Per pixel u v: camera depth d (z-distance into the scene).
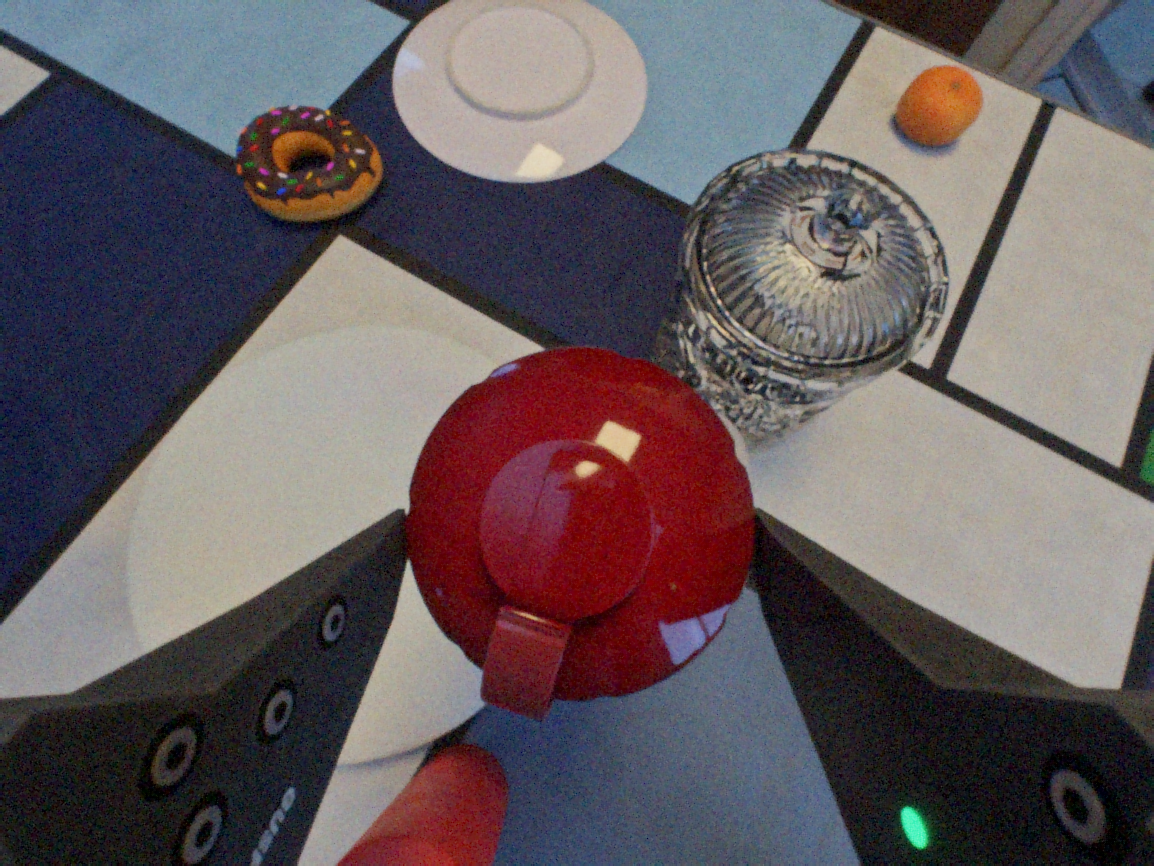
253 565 0.370
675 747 0.360
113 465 0.397
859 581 0.094
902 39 0.557
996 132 0.527
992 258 0.484
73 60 0.501
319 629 0.089
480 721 0.359
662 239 0.474
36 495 0.388
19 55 0.500
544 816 0.345
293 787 0.085
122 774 0.057
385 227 0.465
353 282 0.448
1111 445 0.437
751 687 0.373
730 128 0.513
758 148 0.508
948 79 0.482
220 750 0.070
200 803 0.067
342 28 0.527
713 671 0.375
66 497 0.389
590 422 0.115
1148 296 0.480
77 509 0.386
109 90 0.493
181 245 0.451
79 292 0.435
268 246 0.454
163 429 0.406
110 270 0.441
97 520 0.385
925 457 0.427
